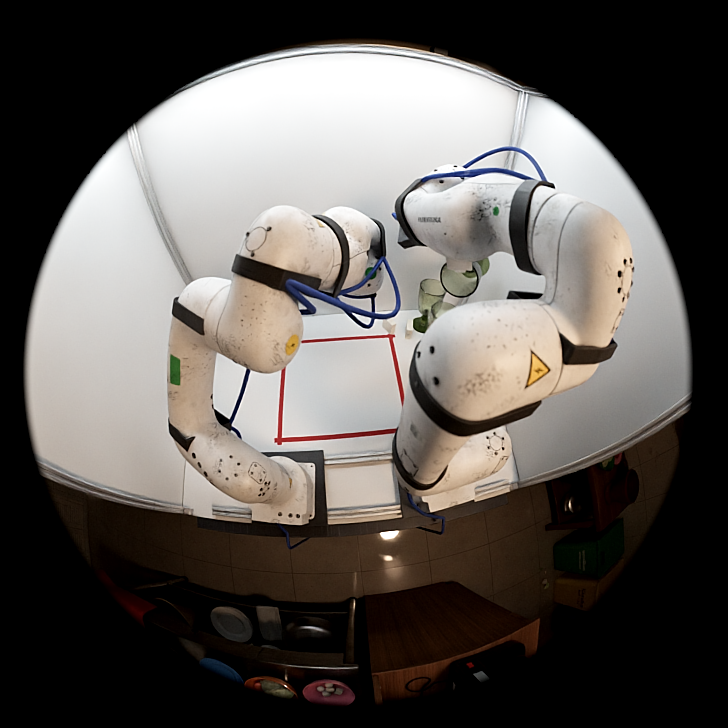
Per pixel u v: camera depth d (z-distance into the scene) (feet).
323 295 0.657
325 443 1.929
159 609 1.639
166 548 3.341
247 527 1.546
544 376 0.405
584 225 0.275
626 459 2.624
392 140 1.172
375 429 1.995
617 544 1.862
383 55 0.528
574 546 2.694
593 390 0.990
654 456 1.828
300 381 2.227
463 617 1.780
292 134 1.069
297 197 1.519
